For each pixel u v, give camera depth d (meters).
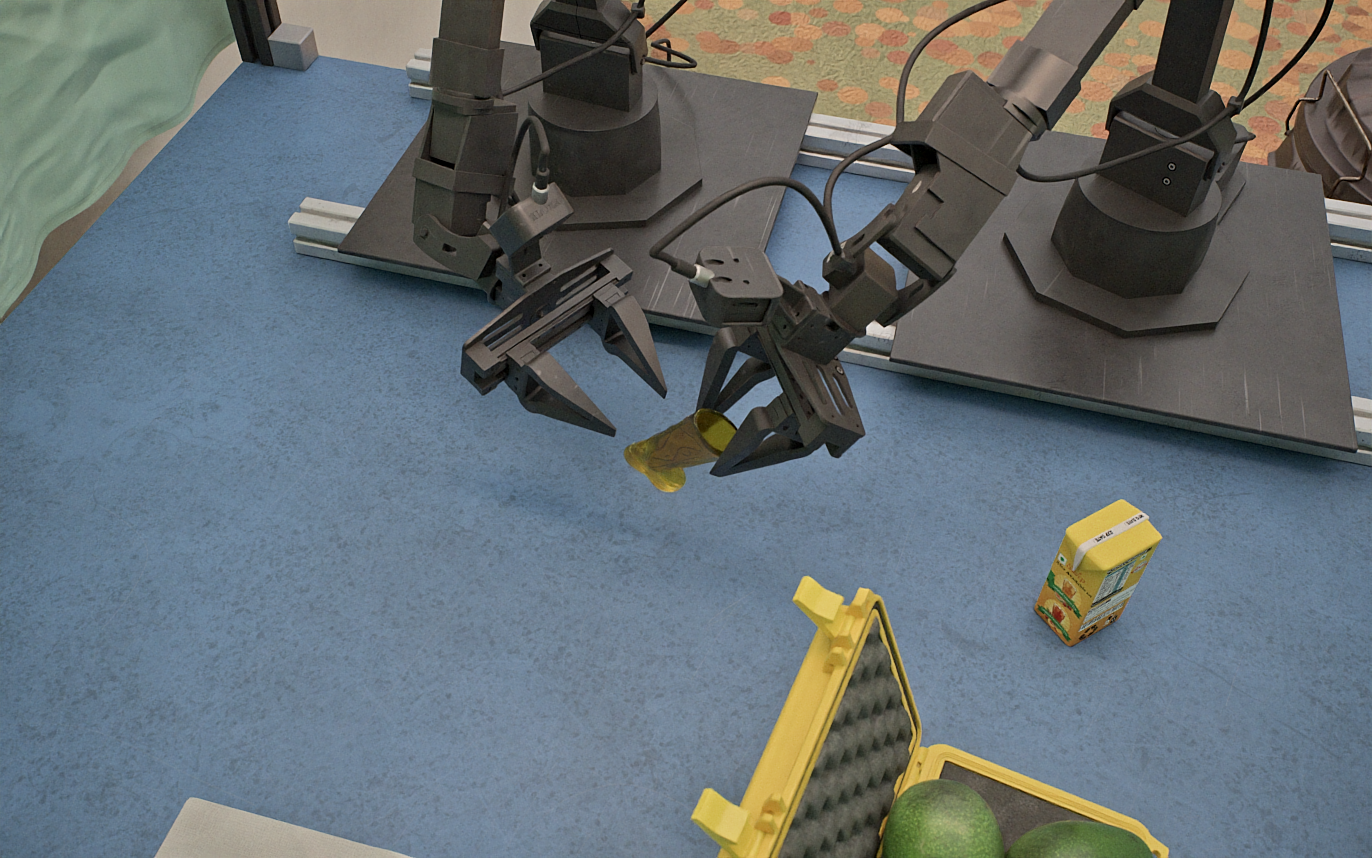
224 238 1.222
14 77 1.123
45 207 1.208
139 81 1.285
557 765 0.855
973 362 1.058
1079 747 0.871
